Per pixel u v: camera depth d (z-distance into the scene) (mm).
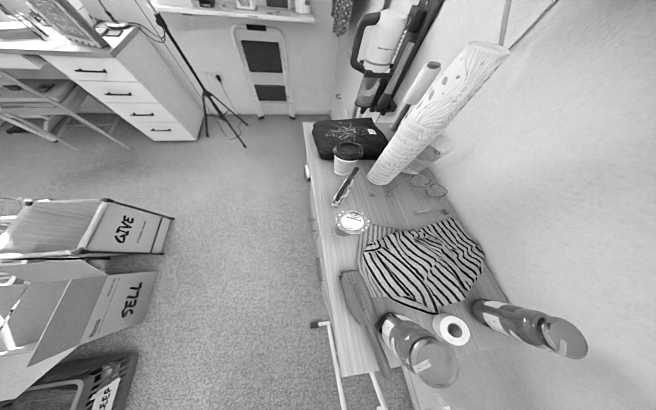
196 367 841
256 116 1817
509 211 353
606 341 252
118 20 1014
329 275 361
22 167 1301
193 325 919
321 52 1343
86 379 647
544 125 289
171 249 1099
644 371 225
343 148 406
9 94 1023
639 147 211
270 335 925
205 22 1117
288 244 1175
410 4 554
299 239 1198
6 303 686
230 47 1257
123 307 825
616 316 241
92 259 963
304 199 1361
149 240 1013
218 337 903
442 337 313
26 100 1030
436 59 482
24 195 1195
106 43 886
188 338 892
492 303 320
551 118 280
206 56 1297
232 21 1124
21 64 894
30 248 748
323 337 939
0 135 1431
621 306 236
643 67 203
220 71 1406
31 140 1431
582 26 241
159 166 1405
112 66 940
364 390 848
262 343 905
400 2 599
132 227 920
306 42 1272
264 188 1382
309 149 540
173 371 827
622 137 221
